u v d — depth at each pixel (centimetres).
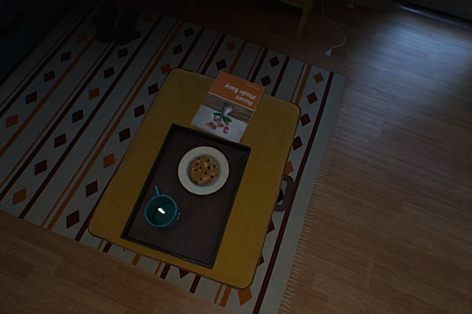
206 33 162.0
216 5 171.7
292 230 122.7
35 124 134.0
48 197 121.5
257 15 170.6
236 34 163.8
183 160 84.1
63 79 144.5
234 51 158.3
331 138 141.7
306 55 161.1
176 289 111.6
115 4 166.4
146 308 108.4
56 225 117.4
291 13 173.1
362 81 156.6
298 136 140.4
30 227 116.9
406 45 169.1
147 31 160.0
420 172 137.6
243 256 77.9
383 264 120.1
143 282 111.7
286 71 155.2
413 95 155.2
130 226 76.9
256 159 88.4
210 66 153.3
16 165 125.9
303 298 113.2
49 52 150.3
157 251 76.7
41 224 117.2
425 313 114.0
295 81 153.0
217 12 169.6
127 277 112.1
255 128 92.6
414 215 129.2
